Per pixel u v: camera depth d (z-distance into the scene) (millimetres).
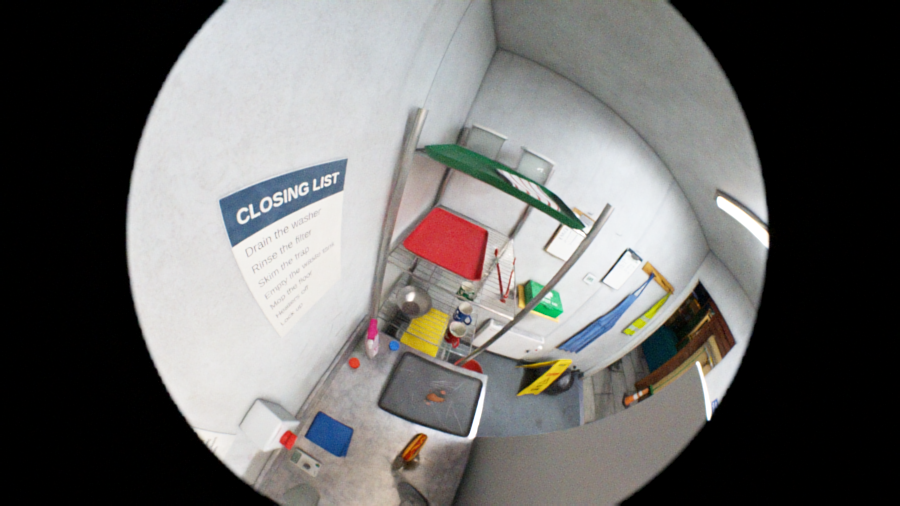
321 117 169
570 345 1342
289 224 195
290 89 105
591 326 1165
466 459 366
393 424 448
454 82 476
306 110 142
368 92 217
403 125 370
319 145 192
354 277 488
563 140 767
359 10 91
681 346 2176
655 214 707
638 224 787
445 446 412
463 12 238
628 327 1063
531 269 1155
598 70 373
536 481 128
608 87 432
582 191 849
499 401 1292
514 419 1129
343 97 181
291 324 249
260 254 156
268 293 181
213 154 59
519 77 679
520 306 1055
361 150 286
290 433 128
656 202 677
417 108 381
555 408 1240
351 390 506
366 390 533
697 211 467
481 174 357
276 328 206
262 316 173
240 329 125
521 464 223
